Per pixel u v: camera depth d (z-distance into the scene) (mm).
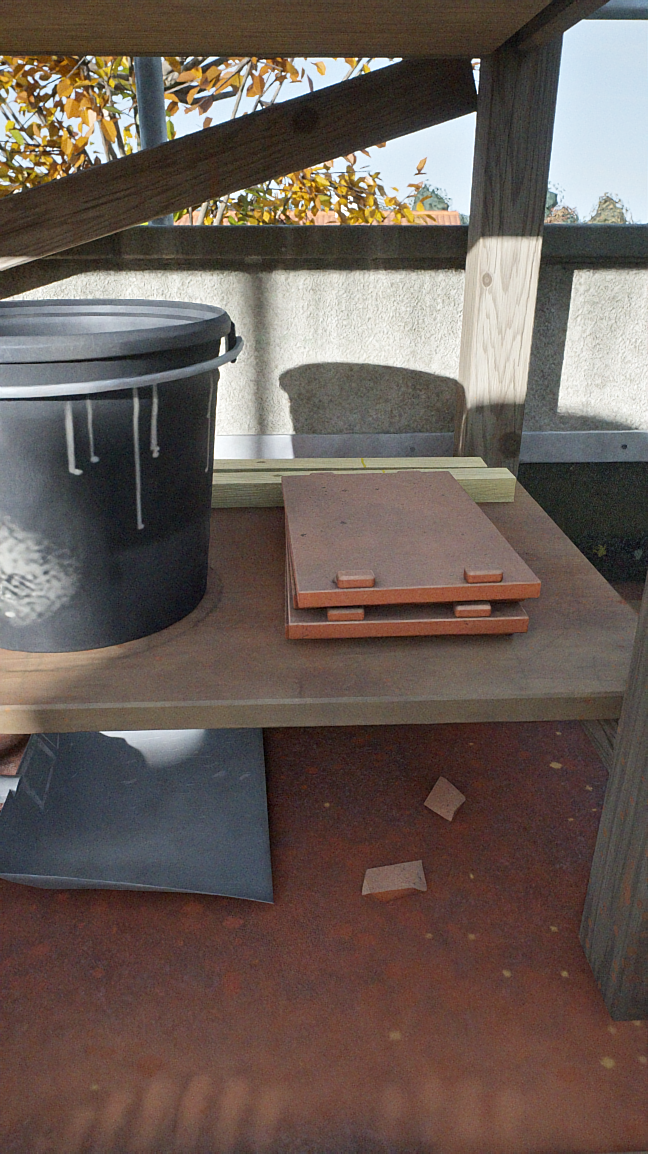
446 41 751
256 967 573
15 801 666
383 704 503
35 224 902
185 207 901
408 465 891
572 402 1077
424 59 850
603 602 628
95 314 669
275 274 994
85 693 507
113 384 456
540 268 1004
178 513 553
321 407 1066
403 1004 544
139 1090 490
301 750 809
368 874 641
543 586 656
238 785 751
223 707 499
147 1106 481
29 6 629
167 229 954
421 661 543
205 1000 548
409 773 775
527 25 753
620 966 517
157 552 549
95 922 610
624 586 1176
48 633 543
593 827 705
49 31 710
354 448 1083
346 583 529
